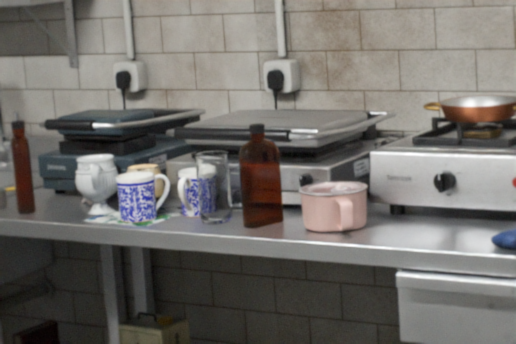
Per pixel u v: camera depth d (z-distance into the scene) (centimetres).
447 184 265.0
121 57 364.7
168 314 372.8
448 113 277.8
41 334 381.1
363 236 261.2
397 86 322.3
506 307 241.9
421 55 317.4
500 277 241.2
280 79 332.4
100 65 369.1
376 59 323.9
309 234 266.1
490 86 309.6
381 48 322.7
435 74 316.4
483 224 264.0
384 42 321.9
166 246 279.0
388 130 325.8
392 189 273.9
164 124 343.5
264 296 354.4
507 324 242.4
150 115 322.8
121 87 357.9
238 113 315.1
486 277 241.9
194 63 352.3
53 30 375.6
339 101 331.5
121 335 343.1
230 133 286.9
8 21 383.9
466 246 247.4
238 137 286.0
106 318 385.2
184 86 355.4
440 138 274.9
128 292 379.0
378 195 275.7
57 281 392.6
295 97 338.0
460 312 247.0
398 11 318.4
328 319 345.2
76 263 387.3
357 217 266.7
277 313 353.2
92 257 383.6
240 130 286.0
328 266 342.2
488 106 272.4
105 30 365.9
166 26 354.9
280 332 353.9
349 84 329.1
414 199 271.4
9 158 376.6
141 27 359.3
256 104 344.5
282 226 274.9
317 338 348.0
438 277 244.5
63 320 394.3
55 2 373.4
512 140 267.4
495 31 306.4
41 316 398.7
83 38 370.5
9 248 345.8
